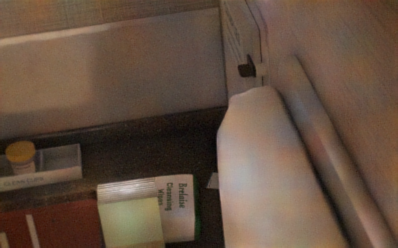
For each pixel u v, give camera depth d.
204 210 1.704
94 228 1.881
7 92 1.867
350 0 0.785
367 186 0.828
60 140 1.933
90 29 1.814
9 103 1.882
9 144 1.920
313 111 0.956
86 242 1.898
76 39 1.823
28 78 1.856
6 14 1.775
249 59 1.336
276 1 1.158
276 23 1.184
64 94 1.889
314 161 0.968
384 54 0.707
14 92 1.869
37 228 1.860
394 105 0.701
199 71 1.905
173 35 1.850
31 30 1.801
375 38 0.725
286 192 0.891
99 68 1.867
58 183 1.836
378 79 0.735
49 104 1.897
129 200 1.402
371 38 0.737
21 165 1.825
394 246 0.748
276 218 0.862
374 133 0.774
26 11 1.777
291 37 1.092
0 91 1.863
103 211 1.409
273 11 1.193
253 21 1.335
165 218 1.609
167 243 1.627
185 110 1.952
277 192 0.896
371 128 0.782
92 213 1.859
